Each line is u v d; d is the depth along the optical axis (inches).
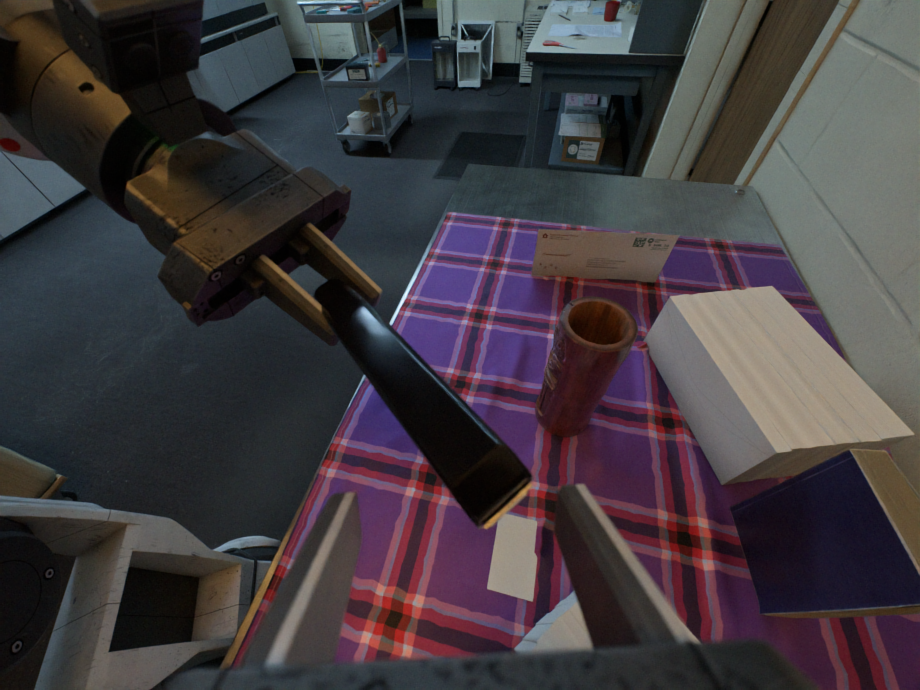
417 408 5.54
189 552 16.09
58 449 54.75
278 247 8.34
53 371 64.42
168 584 16.70
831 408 15.67
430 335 24.72
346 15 87.89
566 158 89.06
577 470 18.55
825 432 15.00
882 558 10.41
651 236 24.36
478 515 4.65
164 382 62.05
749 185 37.44
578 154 87.52
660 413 20.38
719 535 16.36
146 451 54.08
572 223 32.68
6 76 6.68
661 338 21.47
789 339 18.14
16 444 55.51
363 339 6.96
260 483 50.48
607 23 84.29
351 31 164.27
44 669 12.75
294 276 78.91
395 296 73.75
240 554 20.85
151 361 65.11
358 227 90.17
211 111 8.09
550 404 18.09
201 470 51.95
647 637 2.65
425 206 95.36
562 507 4.44
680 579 15.46
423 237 86.50
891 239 21.16
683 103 67.86
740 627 14.35
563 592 15.32
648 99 73.23
